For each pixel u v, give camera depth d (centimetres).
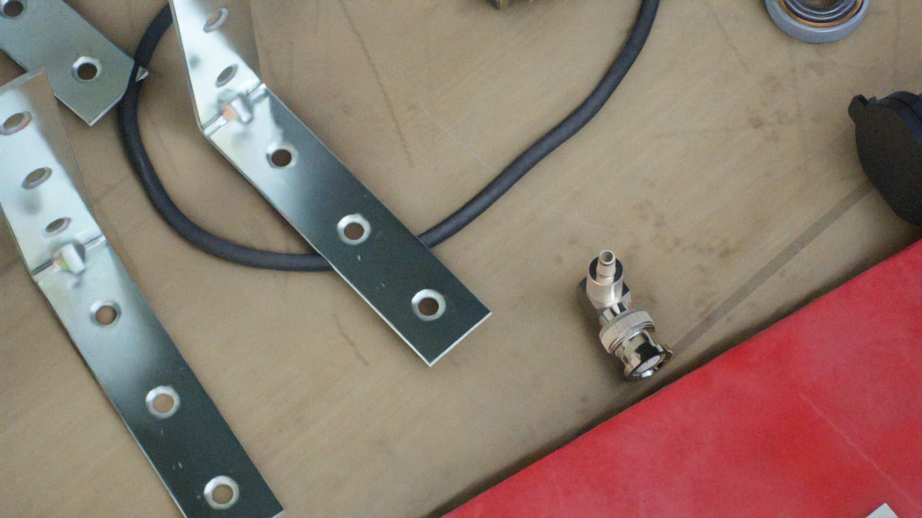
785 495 57.8
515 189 63.8
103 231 63.1
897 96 61.8
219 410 61.0
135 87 64.5
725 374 59.1
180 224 62.7
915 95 61.5
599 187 63.8
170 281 62.5
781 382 59.1
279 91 65.0
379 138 64.4
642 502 57.7
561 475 58.0
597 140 64.4
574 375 61.5
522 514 57.5
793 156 64.3
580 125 64.2
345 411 61.0
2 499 59.9
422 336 61.4
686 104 64.9
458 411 61.1
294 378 61.4
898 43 65.8
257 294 62.4
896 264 60.5
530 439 60.8
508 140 64.4
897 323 59.8
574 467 58.1
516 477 58.0
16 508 59.8
